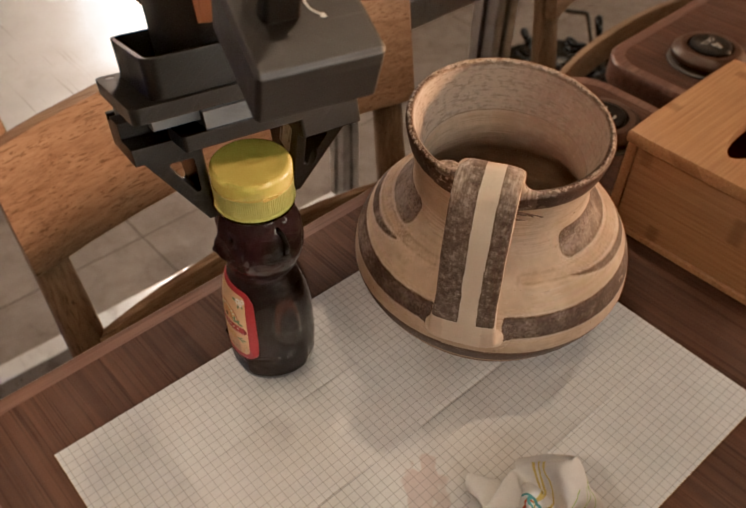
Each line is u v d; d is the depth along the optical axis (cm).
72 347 64.3
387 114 76.4
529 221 38.2
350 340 48.1
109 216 60.9
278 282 40.4
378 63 23.3
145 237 158.6
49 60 69.1
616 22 228.2
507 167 33.4
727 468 42.4
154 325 48.7
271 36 22.3
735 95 54.0
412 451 42.6
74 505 40.0
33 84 66.3
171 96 32.2
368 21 23.2
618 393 45.7
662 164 50.4
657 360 47.5
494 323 36.6
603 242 41.7
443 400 45.0
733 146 60.0
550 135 44.3
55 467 41.5
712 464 42.5
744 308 50.8
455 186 32.9
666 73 71.5
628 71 71.8
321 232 55.2
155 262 153.5
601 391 45.8
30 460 41.8
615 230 42.9
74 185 57.5
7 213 53.8
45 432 43.0
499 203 32.4
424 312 40.5
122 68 35.3
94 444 42.5
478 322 36.7
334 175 145.4
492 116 45.0
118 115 36.8
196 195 36.9
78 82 66.7
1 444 42.5
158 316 49.2
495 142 47.2
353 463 42.0
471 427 43.8
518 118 44.9
